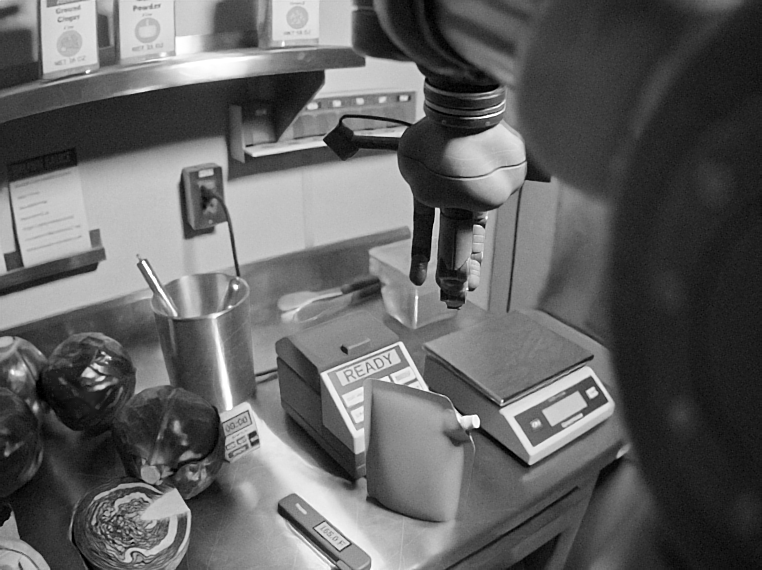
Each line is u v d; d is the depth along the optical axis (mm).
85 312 1030
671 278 85
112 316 1064
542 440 815
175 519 624
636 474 101
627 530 114
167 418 675
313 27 858
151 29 717
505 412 830
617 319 103
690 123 76
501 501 756
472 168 392
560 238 1413
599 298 1351
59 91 625
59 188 922
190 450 674
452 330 1172
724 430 76
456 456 673
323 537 676
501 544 760
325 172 1249
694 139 76
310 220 1275
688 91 75
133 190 1023
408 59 265
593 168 117
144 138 995
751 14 59
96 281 1047
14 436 658
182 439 671
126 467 682
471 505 751
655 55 95
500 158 402
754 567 69
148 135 997
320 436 839
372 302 1277
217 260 1187
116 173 990
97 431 859
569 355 921
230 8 978
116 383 811
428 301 1284
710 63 69
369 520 728
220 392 904
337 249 1312
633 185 93
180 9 925
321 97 1089
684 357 84
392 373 818
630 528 112
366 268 1379
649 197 89
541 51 126
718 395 76
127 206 1029
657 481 94
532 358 914
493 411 848
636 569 103
